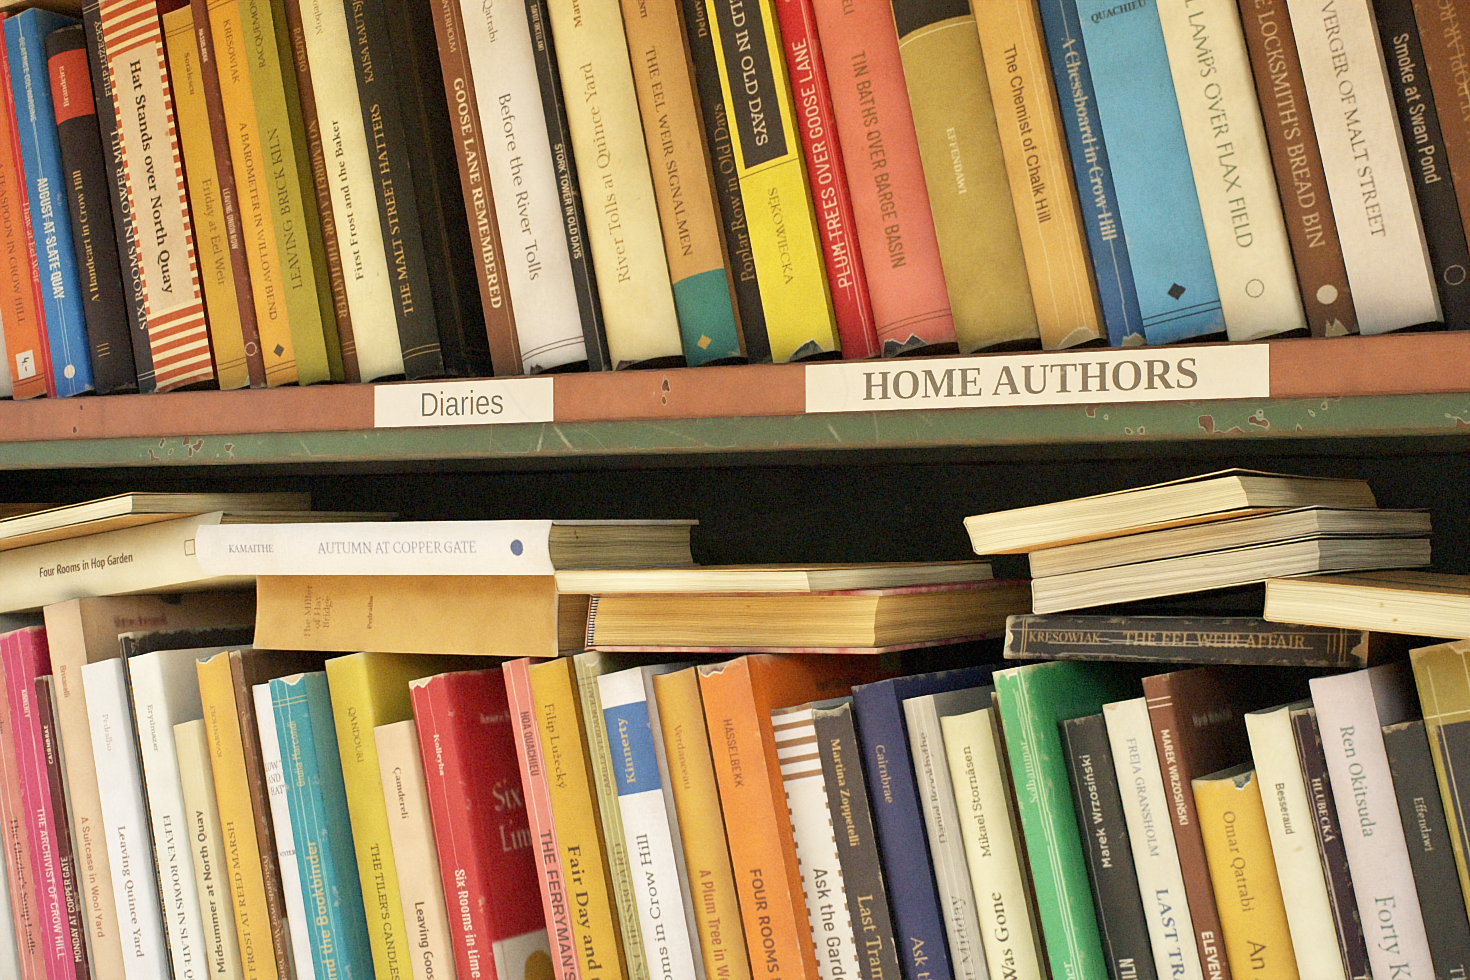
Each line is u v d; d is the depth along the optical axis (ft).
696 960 3.057
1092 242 2.732
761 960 2.910
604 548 3.208
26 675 3.738
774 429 2.894
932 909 2.857
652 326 3.044
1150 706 2.691
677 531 3.397
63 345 3.648
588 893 3.129
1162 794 2.683
